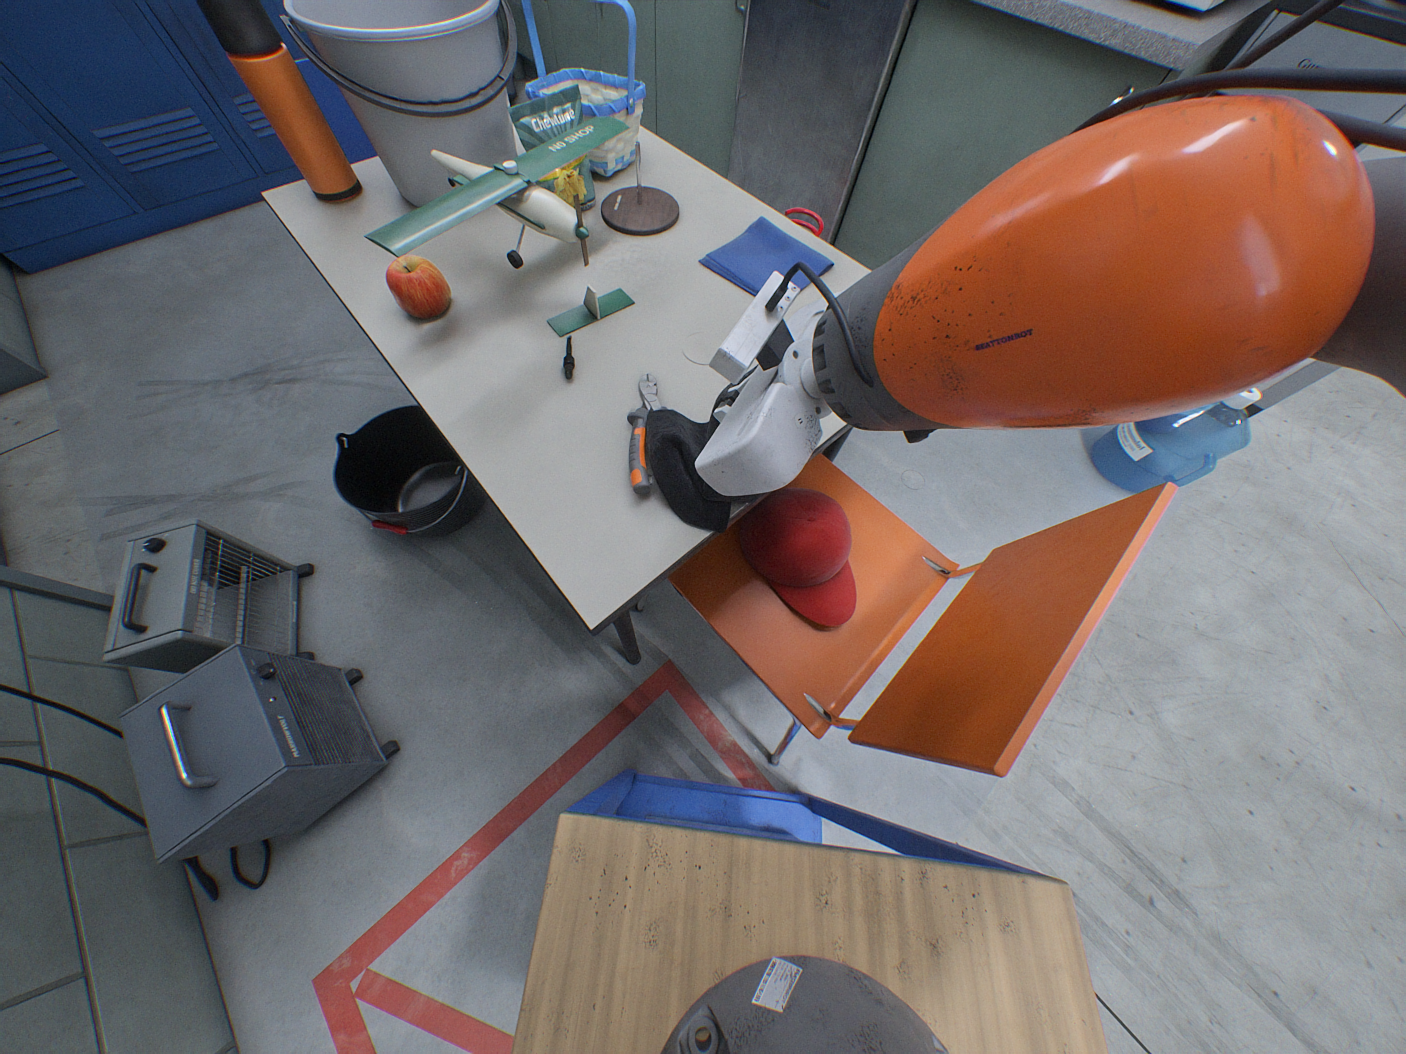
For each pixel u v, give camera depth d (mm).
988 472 1465
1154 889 962
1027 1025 315
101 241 1808
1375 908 960
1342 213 134
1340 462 1537
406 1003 841
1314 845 1010
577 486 543
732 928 334
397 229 506
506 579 1236
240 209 1999
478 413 590
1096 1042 313
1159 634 1228
